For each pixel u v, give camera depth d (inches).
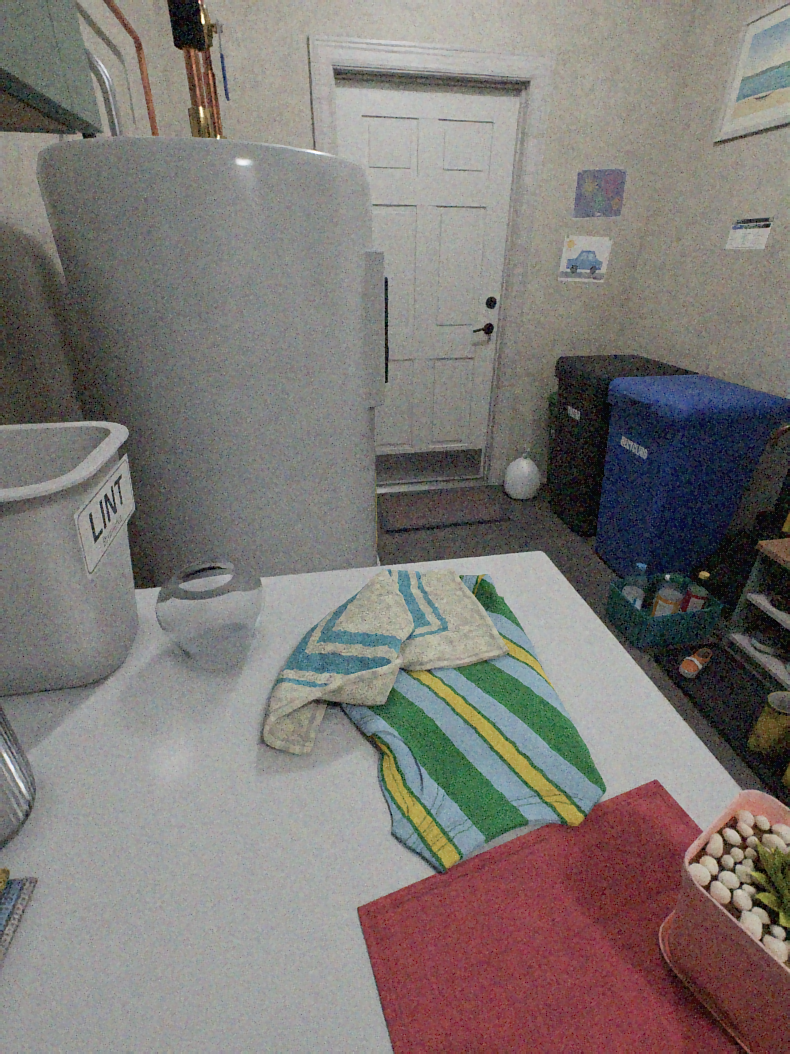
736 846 10.27
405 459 124.49
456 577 23.04
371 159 93.71
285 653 19.28
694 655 70.23
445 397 118.78
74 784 14.49
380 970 10.71
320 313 31.42
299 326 30.78
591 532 103.77
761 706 64.91
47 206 29.14
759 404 70.05
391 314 107.61
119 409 33.06
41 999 10.31
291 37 80.74
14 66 10.65
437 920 11.53
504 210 101.69
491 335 113.48
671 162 95.78
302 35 80.86
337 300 32.14
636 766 15.09
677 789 14.44
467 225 101.94
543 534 105.14
